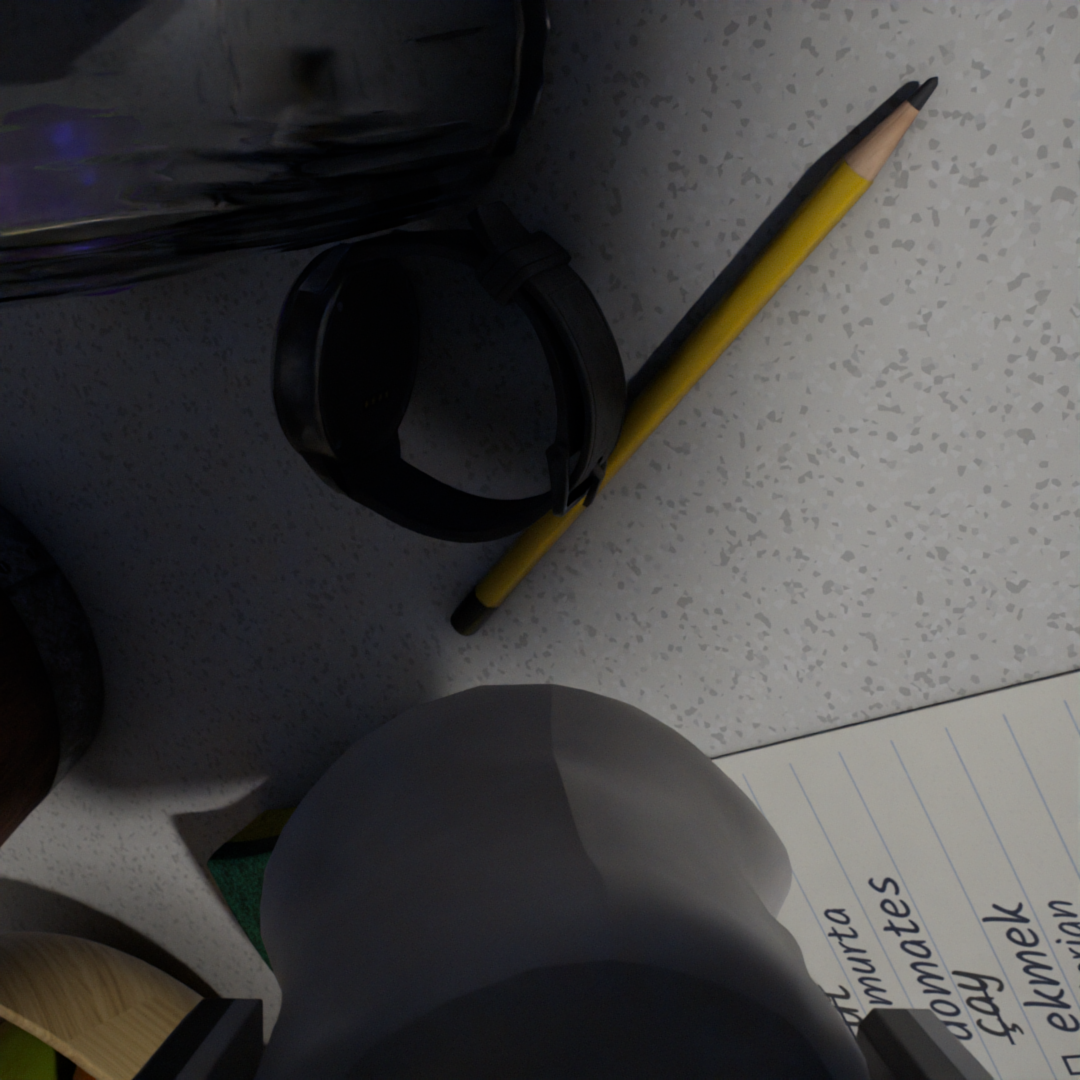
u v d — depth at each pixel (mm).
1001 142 217
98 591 379
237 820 391
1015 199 220
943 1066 136
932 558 253
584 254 262
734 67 233
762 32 228
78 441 357
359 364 260
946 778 269
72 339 342
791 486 261
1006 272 225
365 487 269
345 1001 122
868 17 219
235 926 414
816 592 268
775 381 253
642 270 257
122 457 351
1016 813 265
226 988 431
